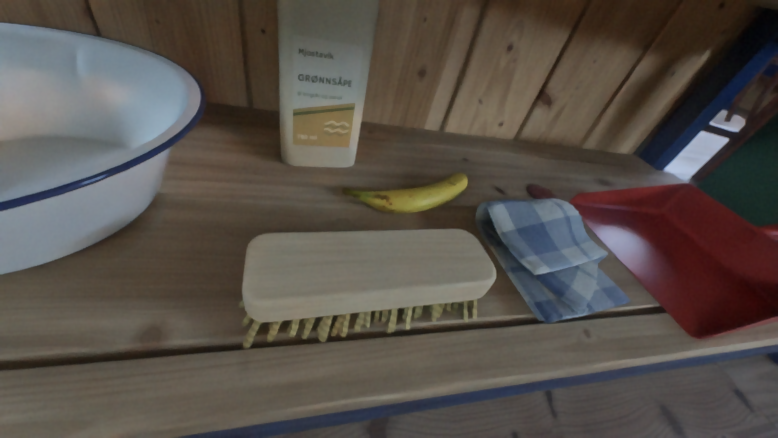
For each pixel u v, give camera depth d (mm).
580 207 462
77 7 360
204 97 268
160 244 257
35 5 349
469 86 517
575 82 550
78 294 213
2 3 343
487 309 282
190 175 327
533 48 493
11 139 304
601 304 304
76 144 320
